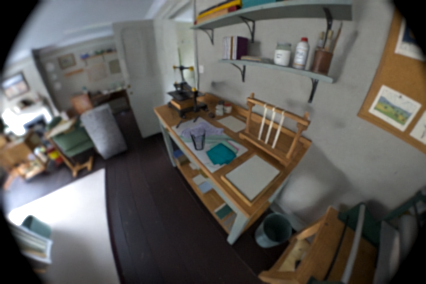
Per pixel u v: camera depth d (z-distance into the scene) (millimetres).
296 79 629
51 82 1827
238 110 1073
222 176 524
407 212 206
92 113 1391
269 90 807
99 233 890
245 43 710
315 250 411
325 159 643
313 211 809
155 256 837
